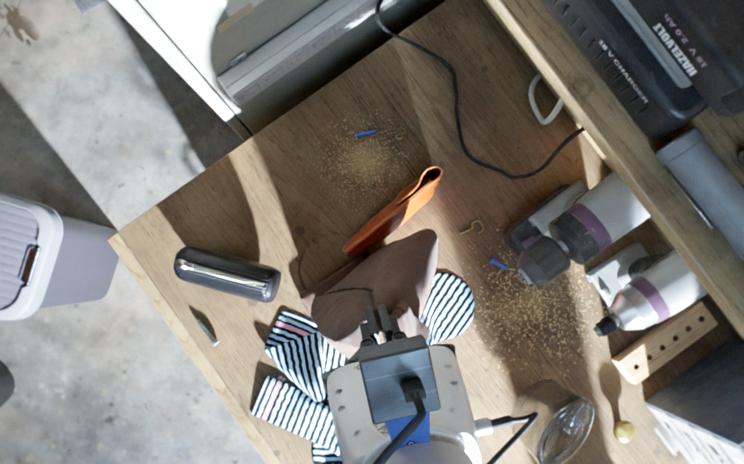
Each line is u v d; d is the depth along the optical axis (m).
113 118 1.885
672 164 0.488
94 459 1.832
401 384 0.401
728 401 0.799
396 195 0.970
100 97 1.889
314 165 0.972
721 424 0.763
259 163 0.972
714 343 0.959
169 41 0.682
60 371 1.845
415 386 0.392
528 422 0.473
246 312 0.960
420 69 0.980
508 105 0.978
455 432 0.454
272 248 0.965
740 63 0.399
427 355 0.403
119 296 1.857
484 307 0.961
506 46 0.983
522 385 0.955
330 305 0.732
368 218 0.968
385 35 1.102
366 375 0.402
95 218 1.869
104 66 1.894
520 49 0.977
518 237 0.921
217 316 0.959
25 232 1.397
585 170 0.973
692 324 0.928
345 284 0.847
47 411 1.839
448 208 0.969
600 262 0.965
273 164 0.972
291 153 0.973
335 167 0.972
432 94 0.978
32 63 1.894
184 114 1.886
